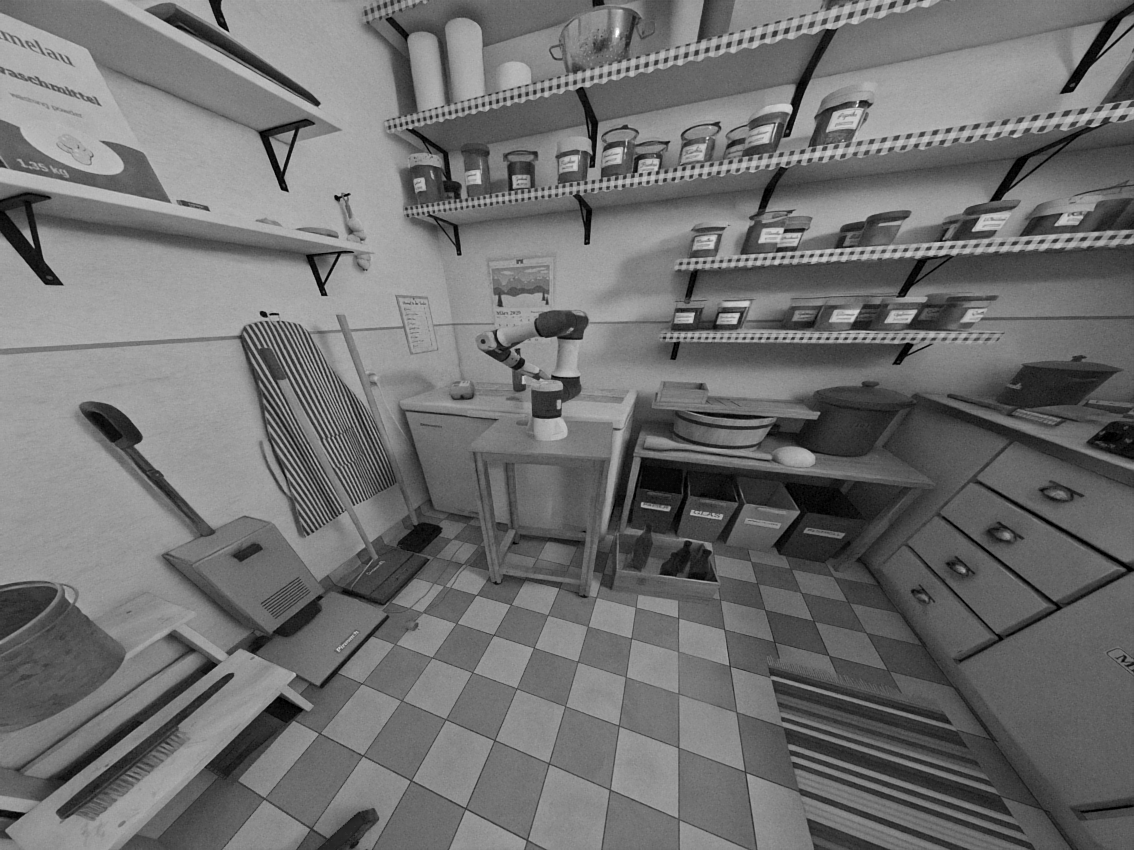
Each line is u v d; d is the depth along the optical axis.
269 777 0.810
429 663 1.067
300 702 0.908
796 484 1.549
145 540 0.815
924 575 1.100
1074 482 0.777
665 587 1.245
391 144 1.201
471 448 0.941
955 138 0.782
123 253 0.688
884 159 0.897
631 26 0.879
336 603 1.214
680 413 1.349
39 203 0.534
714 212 1.170
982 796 0.751
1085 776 0.657
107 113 0.546
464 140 1.229
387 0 0.952
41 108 0.496
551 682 1.005
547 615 1.229
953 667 0.994
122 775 0.625
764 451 1.323
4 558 0.634
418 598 1.314
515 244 1.435
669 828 0.717
